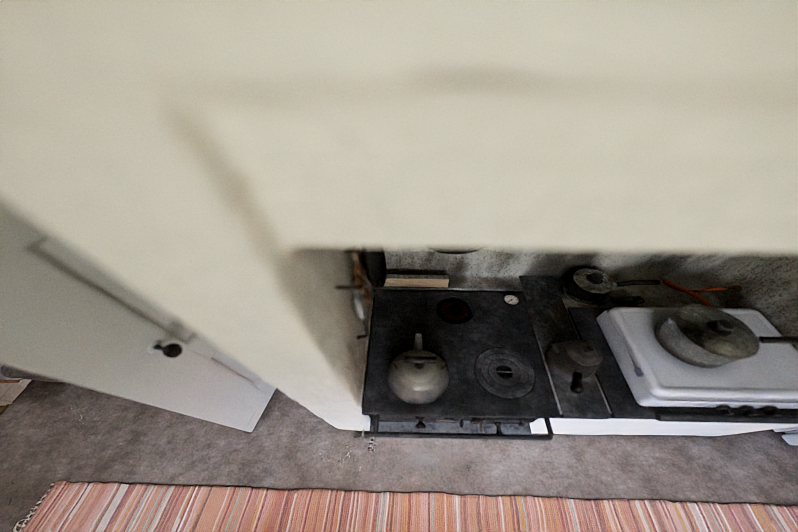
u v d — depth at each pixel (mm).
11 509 1236
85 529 1190
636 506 1237
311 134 232
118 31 143
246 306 385
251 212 289
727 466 1336
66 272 603
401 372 931
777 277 1058
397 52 149
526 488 1283
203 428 1443
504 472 1322
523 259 1265
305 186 290
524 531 1185
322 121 220
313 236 351
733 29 139
